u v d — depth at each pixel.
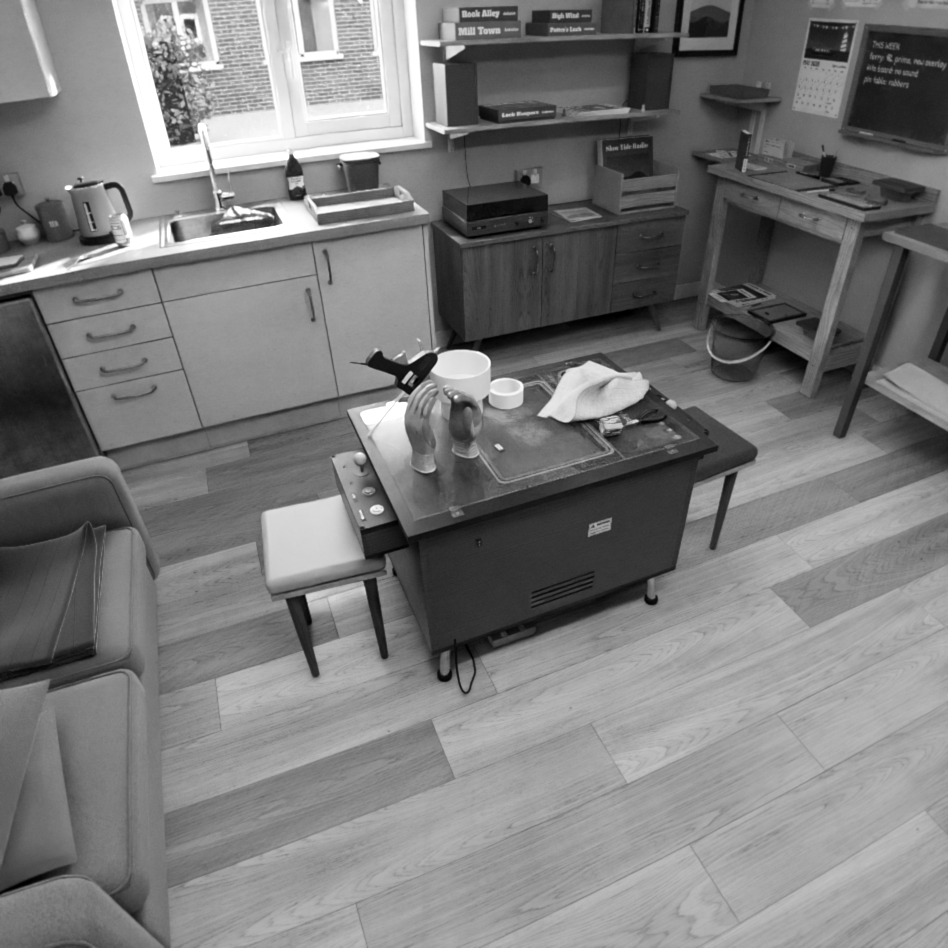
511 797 1.594
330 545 1.697
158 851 1.313
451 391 1.526
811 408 3.019
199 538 2.407
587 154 3.349
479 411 1.583
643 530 1.814
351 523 1.765
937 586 2.097
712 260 3.480
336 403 3.013
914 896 1.357
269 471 2.738
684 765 1.644
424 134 2.985
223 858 1.484
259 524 2.463
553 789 1.607
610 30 2.885
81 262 2.266
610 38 2.805
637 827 1.522
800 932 1.318
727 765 1.638
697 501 2.497
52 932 0.851
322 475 2.704
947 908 1.331
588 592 1.876
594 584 1.865
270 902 1.406
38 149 2.433
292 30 2.704
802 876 1.411
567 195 3.437
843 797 1.552
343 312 2.714
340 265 2.599
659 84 3.070
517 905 1.393
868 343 2.545
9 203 2.491
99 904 0.925
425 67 2.824
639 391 1.873
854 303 3.183
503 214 2.941
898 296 2.946
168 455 2.826
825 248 3.257
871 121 2.816
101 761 1.233
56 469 1.759
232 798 1.604
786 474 2.616
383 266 2.671
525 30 2.892
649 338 3.662
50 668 1.423
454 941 1.338
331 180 2.941
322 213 2.483
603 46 3.065
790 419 2.947
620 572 1.883
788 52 3.124
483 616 1.748
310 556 1.665
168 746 1.722
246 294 2.516
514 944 1.330
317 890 1.426
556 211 3.270
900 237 2.268
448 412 1.798
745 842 1.480
